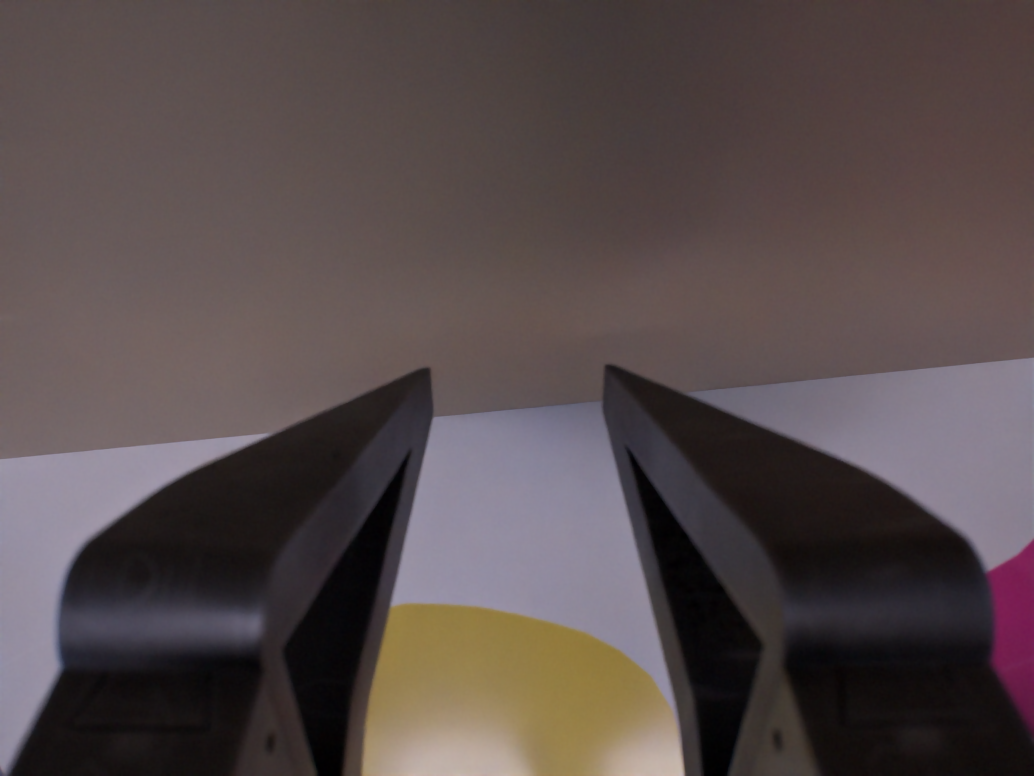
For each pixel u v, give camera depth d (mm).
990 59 64
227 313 121
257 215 84
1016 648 251
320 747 101
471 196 84
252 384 184
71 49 52
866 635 70
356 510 100
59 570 286
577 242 103
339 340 147
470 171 78
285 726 78
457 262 106
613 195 87
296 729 81
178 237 88
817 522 78
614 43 58
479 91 63
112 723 68
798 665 71
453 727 264
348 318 131
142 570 73
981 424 262
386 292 118
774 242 110
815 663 71
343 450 101
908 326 184
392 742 266
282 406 223
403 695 267
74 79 56
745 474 91
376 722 267
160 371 160
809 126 74
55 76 55
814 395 269
